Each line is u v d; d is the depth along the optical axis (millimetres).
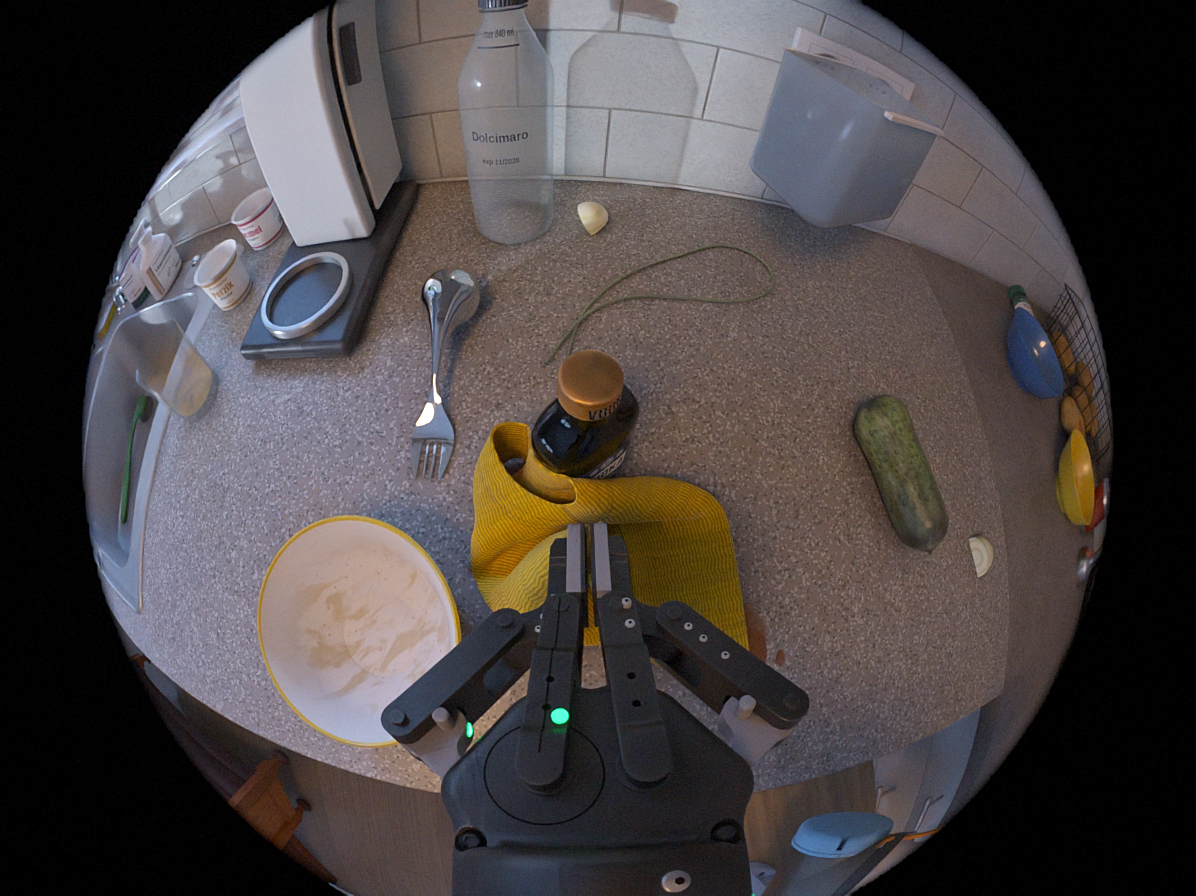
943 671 286
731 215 477
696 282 427
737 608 300
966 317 462
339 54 209
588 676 285
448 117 393
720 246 450
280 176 297
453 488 331
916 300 457
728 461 354
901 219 476
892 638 301
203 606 268
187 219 412
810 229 484
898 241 505
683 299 416
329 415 347
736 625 295
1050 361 401
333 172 311
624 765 90
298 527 308
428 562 247
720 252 448
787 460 358
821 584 318
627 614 140
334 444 338
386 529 253
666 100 379
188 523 294
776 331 410
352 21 189
